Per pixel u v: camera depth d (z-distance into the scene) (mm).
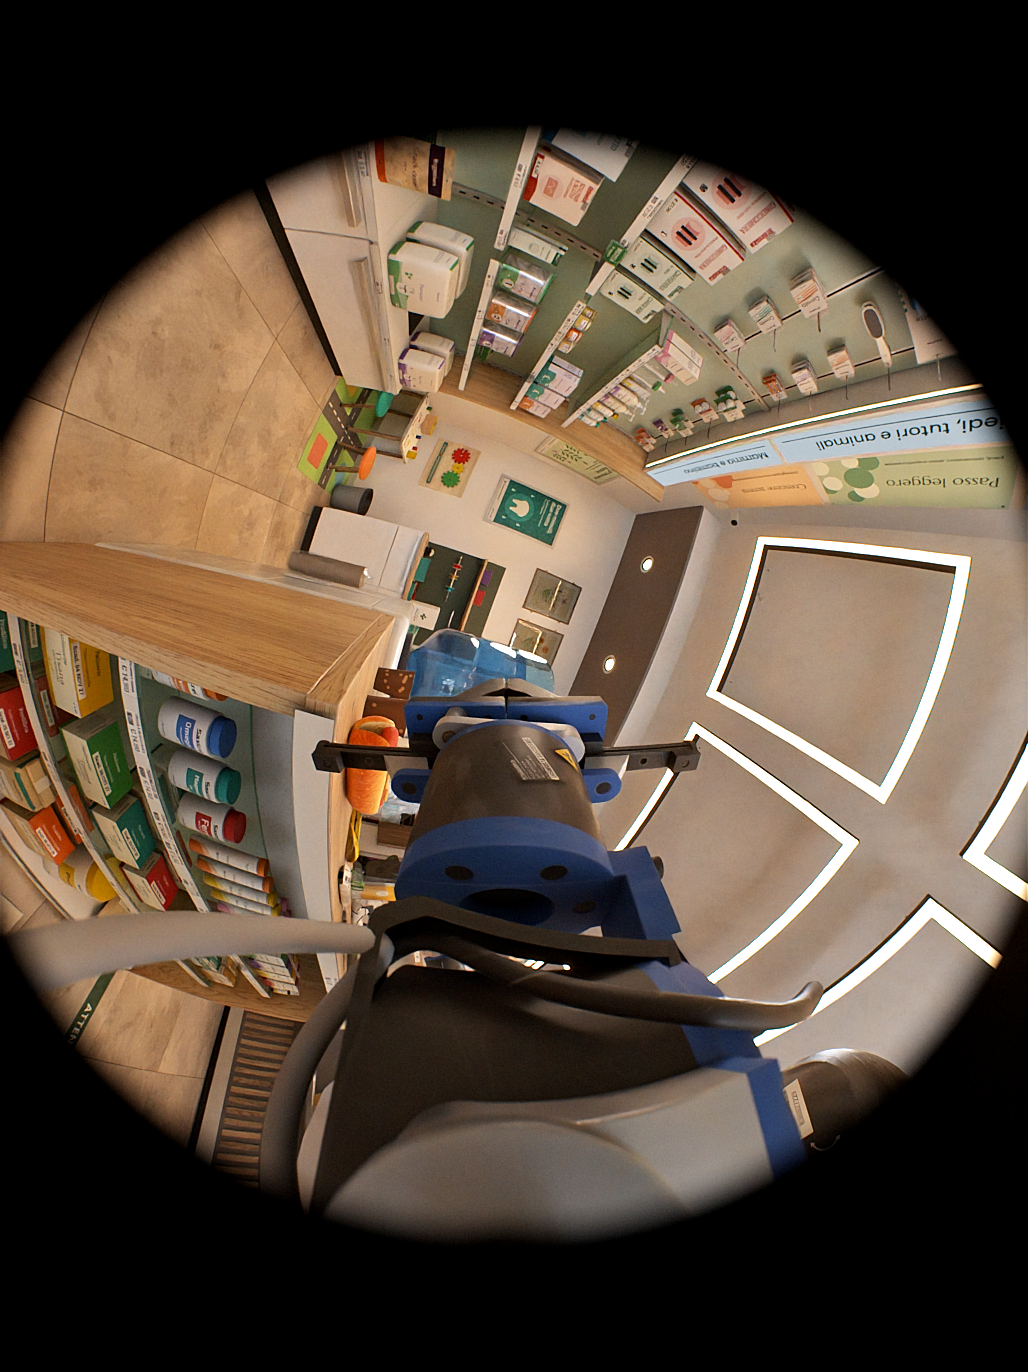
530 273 385
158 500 416
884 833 598
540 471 2347
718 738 1591
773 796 1259
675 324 508
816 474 800
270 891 334
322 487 1592
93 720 180
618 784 108
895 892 447
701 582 2094
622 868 59
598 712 127
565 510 2528
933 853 359
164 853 309
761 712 1486
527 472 2327
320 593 515
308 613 363
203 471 542
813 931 711
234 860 296
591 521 2631
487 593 2645
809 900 733
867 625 860
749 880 1192
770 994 708
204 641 169
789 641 1356
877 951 354
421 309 497
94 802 185
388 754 123
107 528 284
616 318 587
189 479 500
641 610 2425
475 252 389
